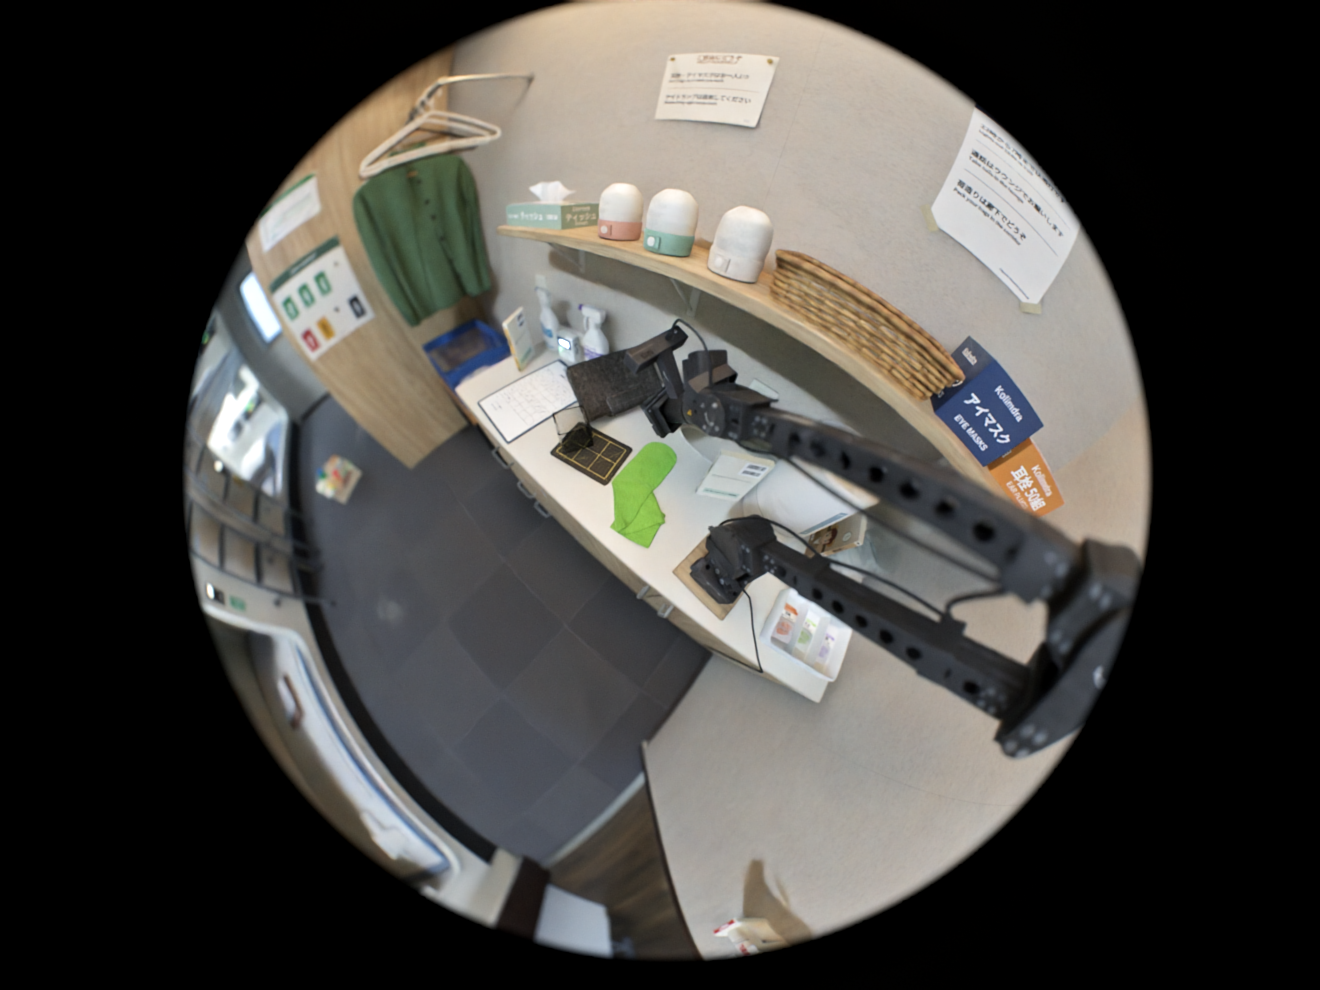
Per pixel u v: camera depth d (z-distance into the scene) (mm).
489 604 1021
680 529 527
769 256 325
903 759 156
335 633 635
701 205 315
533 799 563
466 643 898
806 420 213
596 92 167
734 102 140
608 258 507
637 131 235
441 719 662
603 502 529
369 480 1150
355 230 303
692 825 296
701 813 321
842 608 204
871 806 125
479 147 331
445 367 1084
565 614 1079
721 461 445
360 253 393
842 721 312
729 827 245
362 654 661
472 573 1075
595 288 603
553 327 696
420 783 396
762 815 235
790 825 181
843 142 127
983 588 229
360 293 503
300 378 970
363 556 923
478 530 1193
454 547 1115
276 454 705
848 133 112
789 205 246
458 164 351
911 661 120
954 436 199
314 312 350
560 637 1020
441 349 1003
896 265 215
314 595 648
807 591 231
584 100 187
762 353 466
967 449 195
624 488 547
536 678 899
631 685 962
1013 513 65
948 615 107
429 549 1072
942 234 139
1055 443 136
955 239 130
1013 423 135
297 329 308
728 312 448
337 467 945
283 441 788
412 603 907
